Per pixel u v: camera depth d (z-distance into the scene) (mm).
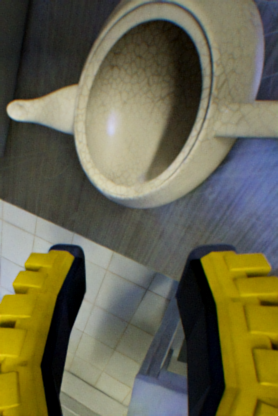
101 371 1627
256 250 251
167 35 200
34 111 213
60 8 229
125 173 260
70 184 304
